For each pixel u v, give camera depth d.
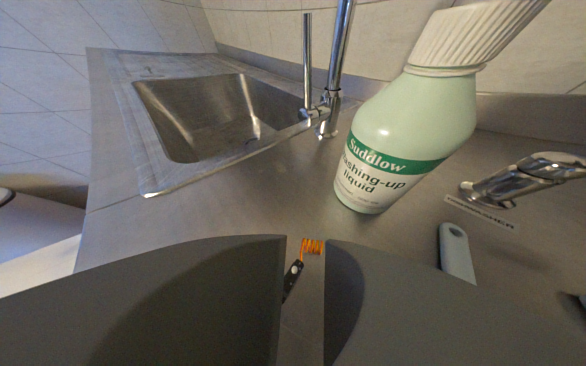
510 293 0.120
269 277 0.051
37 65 0.720
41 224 0.803
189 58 0.831
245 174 0.205
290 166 0.217
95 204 0.172
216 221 0.155
